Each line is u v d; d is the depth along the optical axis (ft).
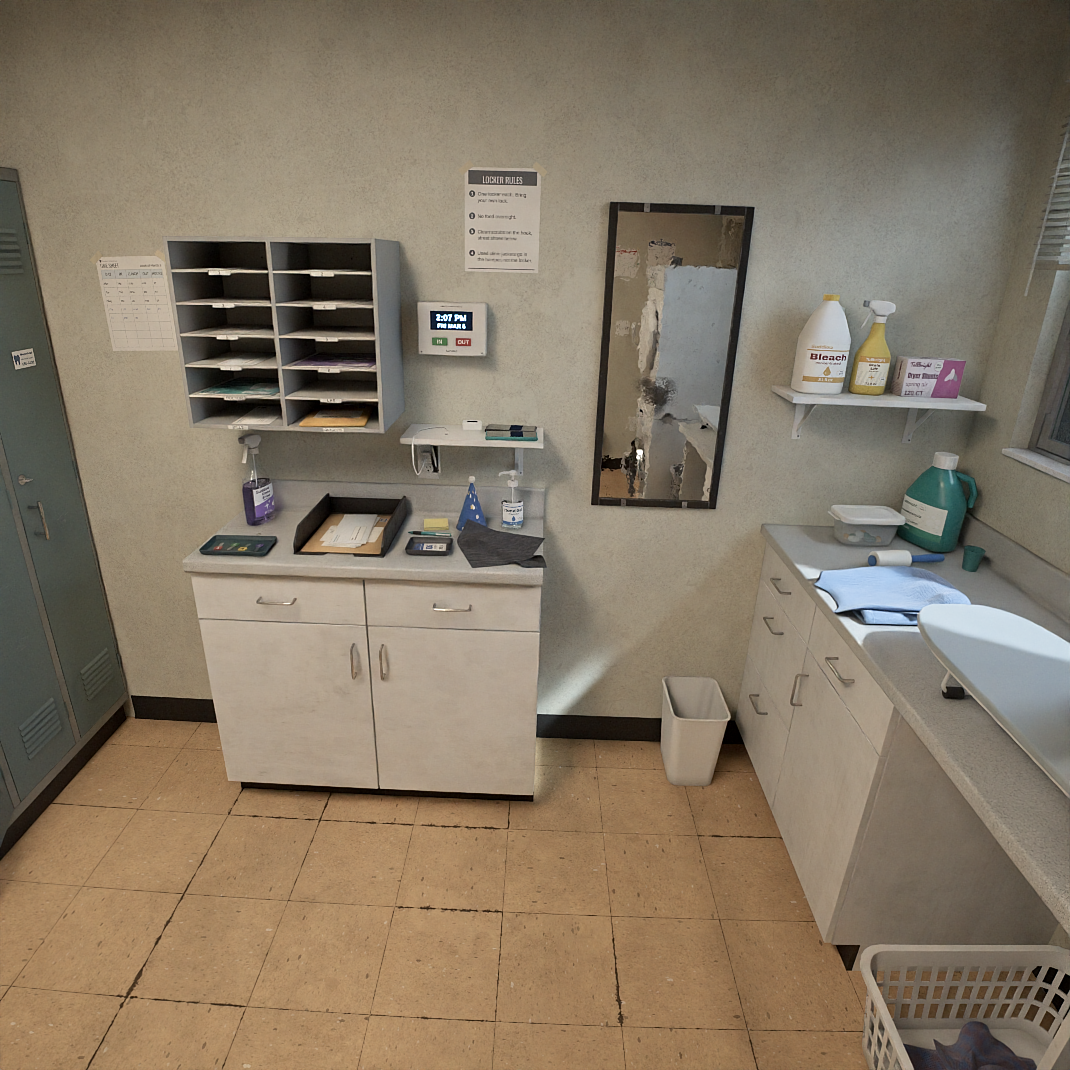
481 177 6.215
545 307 6.632
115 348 6.879
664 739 7.995
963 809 4.992
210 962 5.606
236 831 6.943
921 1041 5.107
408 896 6.297
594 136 6.067
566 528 7.485
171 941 5.766
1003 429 6.433
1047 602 5.689
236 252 6.491
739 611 7.806
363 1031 5.138
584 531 7.492
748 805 7.487
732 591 7.714
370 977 5.548
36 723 6.784
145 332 6.812
